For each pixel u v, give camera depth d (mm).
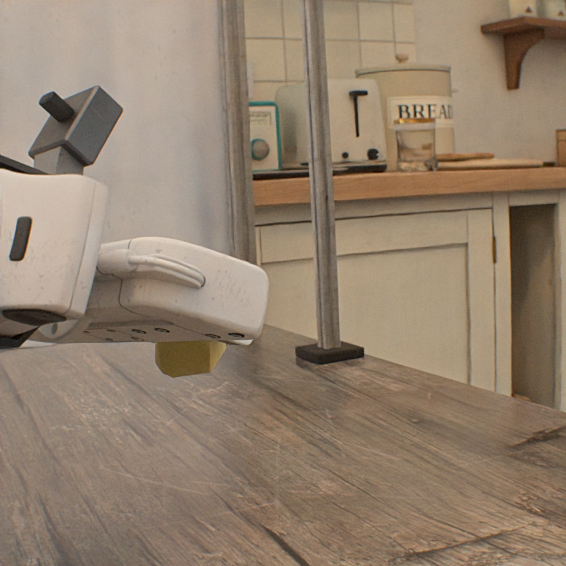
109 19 1193
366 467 639
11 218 402
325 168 998
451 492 574
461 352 1641
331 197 1001
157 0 1211
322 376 935
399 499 570
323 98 987
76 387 935
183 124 1247
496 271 1650
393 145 1904
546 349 1817
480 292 1638
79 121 467
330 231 1005
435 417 755
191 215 1266
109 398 882
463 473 609
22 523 549
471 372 1646
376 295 1550
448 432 709
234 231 1267
